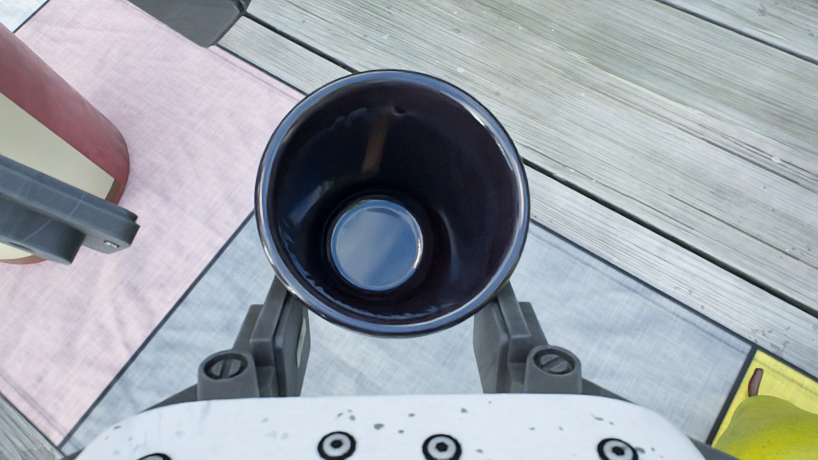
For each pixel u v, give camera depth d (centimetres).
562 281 30.8
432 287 18.6
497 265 14.0
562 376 11.9
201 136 36.9
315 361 30.5
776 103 33.7
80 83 39.7
